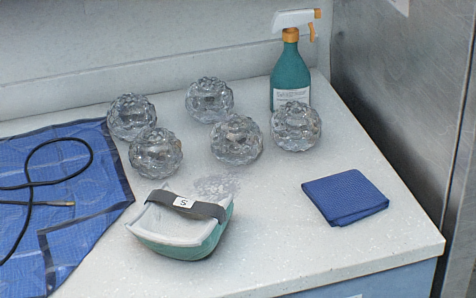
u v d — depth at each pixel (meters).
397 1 1.247
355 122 1.449
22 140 1.428
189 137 1.423
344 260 1.132
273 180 1.305
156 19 1.486
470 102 1.073
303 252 1.150
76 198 1.275
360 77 1.481
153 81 1.542
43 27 1.426
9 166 1.359
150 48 1.519
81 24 1.446
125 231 1.203
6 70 1.454
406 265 1.182
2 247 1.172
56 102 1.505
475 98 1.056
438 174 1.215
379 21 1.338
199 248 1.080
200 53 1.537
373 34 1.376
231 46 1.558
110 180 1.314
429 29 1.153
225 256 1.149
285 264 1.130
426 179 1.264
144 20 1.480
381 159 1.345
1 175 1.336
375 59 1.390
